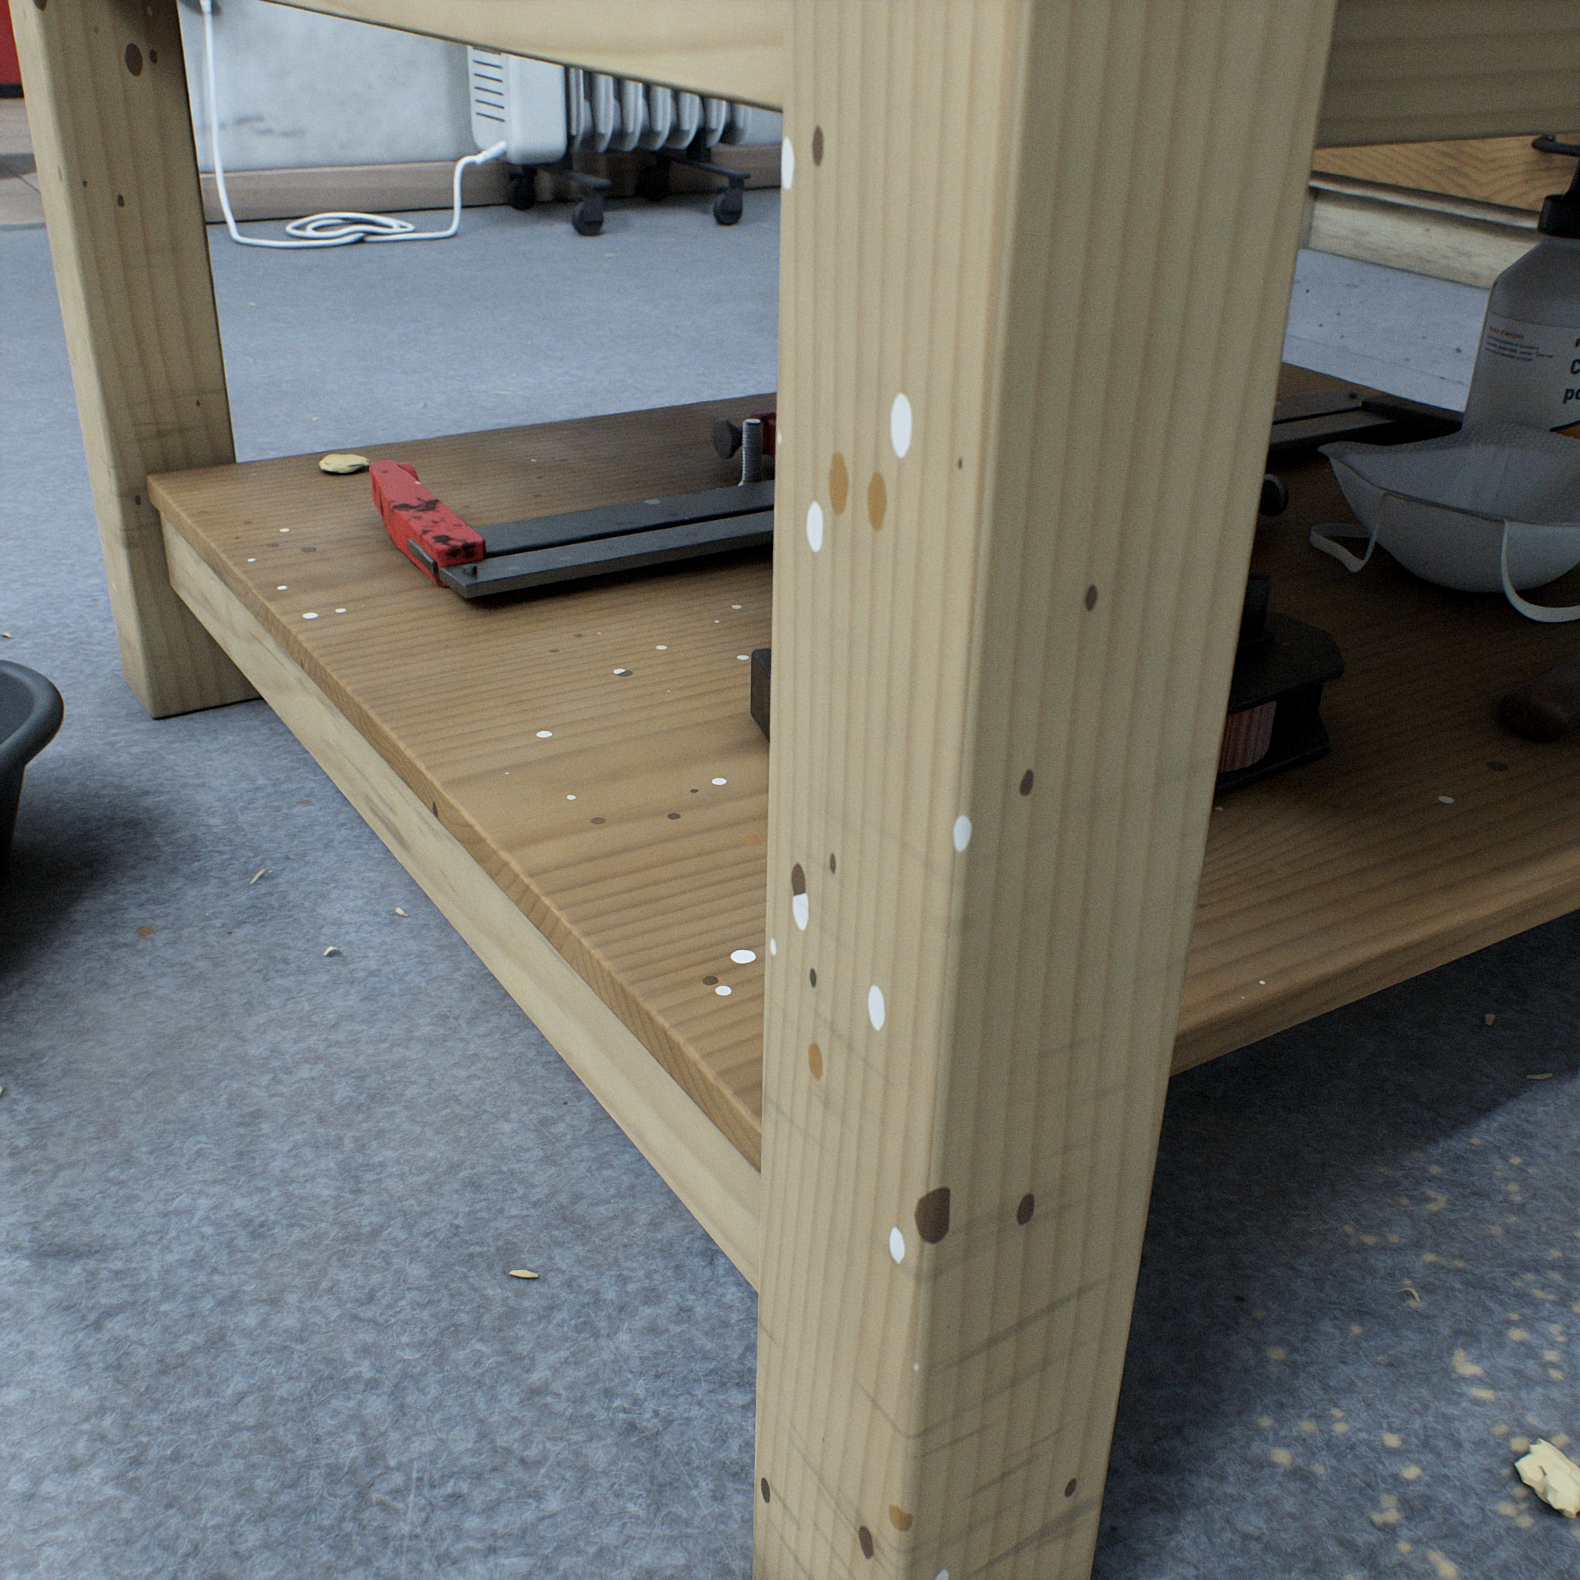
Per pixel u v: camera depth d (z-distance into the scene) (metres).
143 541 0.844
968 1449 0.356
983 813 0.280
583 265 1.978
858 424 0.275
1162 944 0.321
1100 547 0.269
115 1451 0.476
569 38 0.369
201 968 0.687
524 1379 0.504
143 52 0.757
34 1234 0.551
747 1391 0.502
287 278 1.864
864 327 0.268
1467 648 0.683
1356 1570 0.454
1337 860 0.527
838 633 0.295
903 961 0.302
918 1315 0.329
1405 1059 0.657
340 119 2.173
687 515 0.760
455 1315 0.525
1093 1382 0.372
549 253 2.036
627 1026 0.461
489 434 0.905
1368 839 0.540
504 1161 0.589
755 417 0.866
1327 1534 0.464
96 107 0.756
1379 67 0.285
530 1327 0.522
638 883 0.502
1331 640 0.598
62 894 0.733
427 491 0.750
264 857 0.766
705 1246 0.555
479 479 0.837
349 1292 0.532
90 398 0.823
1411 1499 0.475
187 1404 0.492
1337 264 2.129
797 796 0.321
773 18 0.303
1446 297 1.966
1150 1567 0.453
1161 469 0.270
